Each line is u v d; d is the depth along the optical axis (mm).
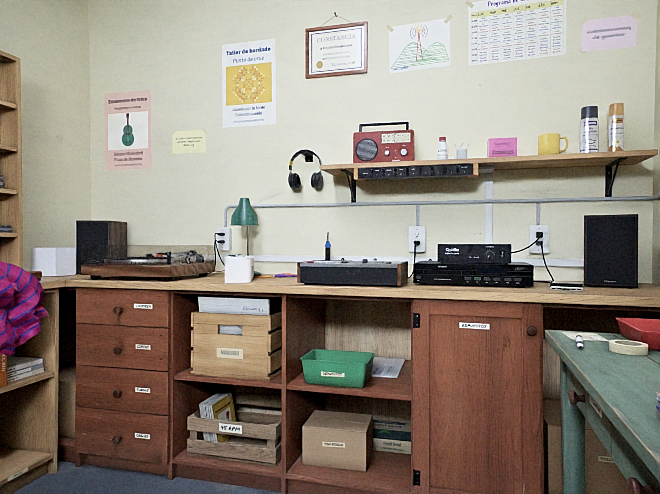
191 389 2149
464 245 1832
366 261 1840
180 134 2613
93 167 2767
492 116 2181
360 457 1907
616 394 809
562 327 2103
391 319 2303
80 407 2117
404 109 2287
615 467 1686
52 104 2529
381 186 2320
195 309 2174
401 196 2294
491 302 1653
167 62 2632
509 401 1648
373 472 1897
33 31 2427
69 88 2634
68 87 2627
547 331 1360
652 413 724
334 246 2386
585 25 2079
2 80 2145
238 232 2526
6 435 2153
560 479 1724
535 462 1620
